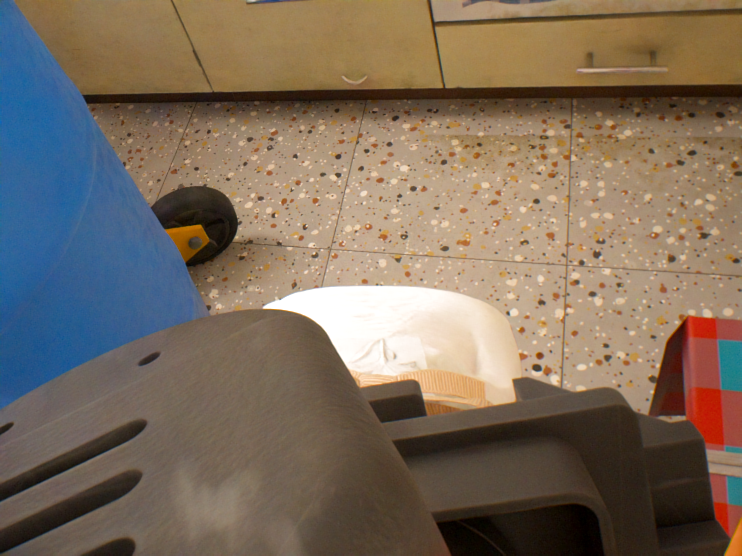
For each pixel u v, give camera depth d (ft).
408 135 5.188
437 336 0.901
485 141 4.944
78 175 2.696
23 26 2.657
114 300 2.868
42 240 2.512
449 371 0.835
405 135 5.197
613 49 4.287
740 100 4.503
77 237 2.665
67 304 2.650
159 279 3.210
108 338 2.858
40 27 5.650
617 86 4.751
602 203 4.382
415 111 5.305
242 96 5.899
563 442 0.463
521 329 4.067
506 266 4.333
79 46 5.678
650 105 4.698
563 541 0.477
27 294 2.486
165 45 5.392
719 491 1.229
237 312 0.303
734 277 3.853
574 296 4.084
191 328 0.312
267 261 4.903
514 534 0.482
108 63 5.723
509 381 0.862
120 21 5.347
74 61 5.825
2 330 2.459
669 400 1.724
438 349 0.874
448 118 5.168
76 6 5.367
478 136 4.988
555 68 4.513
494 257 4.394
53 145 2.583
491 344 0.919
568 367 3.855
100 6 5.295
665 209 4.225
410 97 5.373
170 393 0.175
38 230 2.494
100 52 5.657
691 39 4.079
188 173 5.638
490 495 0.428
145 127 6.123
